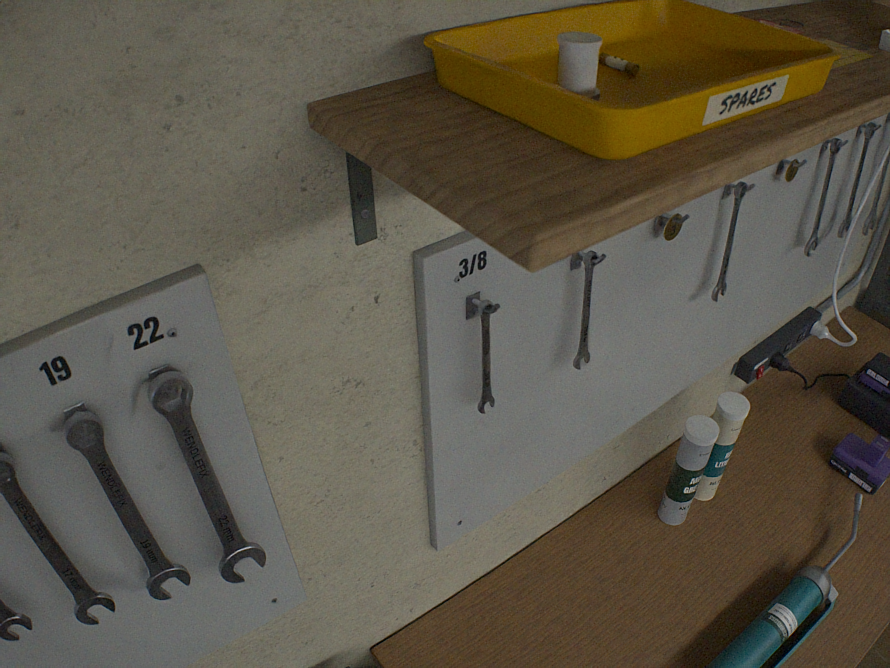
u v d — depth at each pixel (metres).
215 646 0.766
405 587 1.003
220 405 0.586
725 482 1.272
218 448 0.611
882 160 1.110
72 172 0.425
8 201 0.406
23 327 0.456
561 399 0.943
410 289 0.682
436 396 0.767
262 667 0.889
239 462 0.636
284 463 0.703
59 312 0.470
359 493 0.808
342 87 0.518
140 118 0.435
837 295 1.540
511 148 0.429
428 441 0.817
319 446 0.722
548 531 1.213
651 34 0.637
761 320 1.275
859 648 0.978
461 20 0.548
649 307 0.961
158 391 0.505
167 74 0.431
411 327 0.711
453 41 0.516
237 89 0.468
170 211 0.486
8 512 0.501
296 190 0.543
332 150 0.544
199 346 0.541
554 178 0.395
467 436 0.848
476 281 0.706
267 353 0.614
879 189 1.273
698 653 1.005
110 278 0.483
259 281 0.568
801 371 1.508
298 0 0.457
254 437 0.657
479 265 0.695
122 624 0.650
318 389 0.677
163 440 0.567
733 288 1.112
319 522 0.791
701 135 0.447
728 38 0.591
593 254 0.762
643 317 0.965
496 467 0.933
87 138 0.419
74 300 0.473
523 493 1.026
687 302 1.028
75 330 0.466
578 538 1.191
